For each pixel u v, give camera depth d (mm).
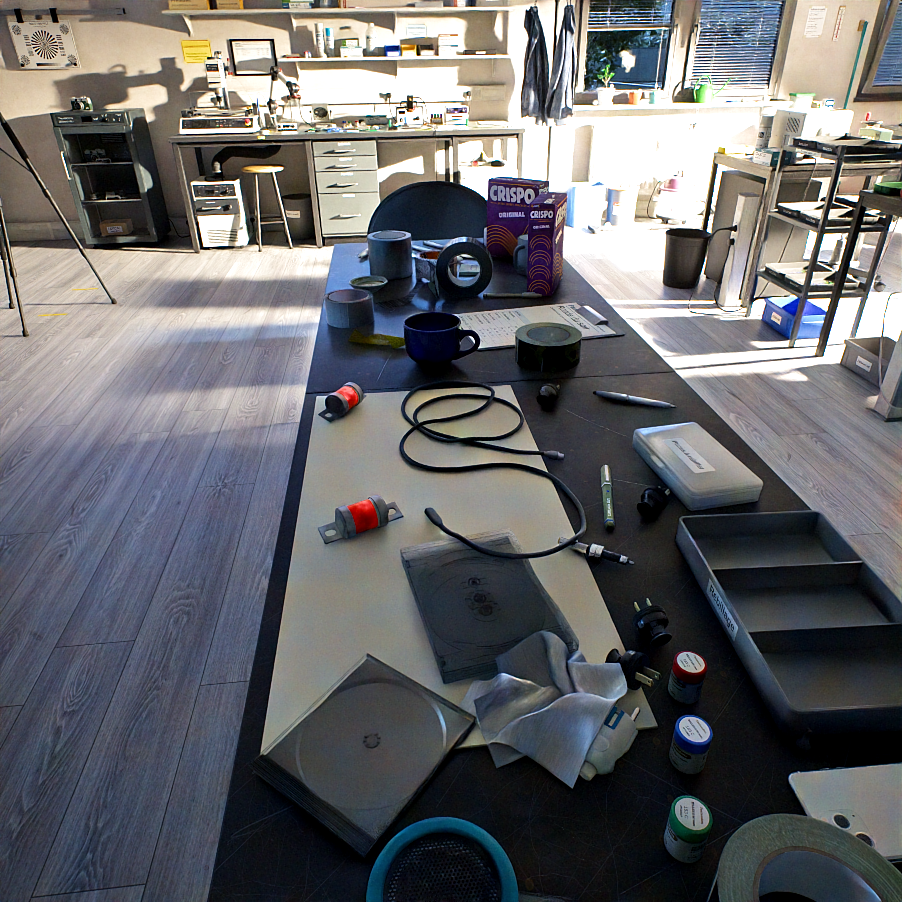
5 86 4960
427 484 897
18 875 1180
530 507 848
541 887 463
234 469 2347
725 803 513
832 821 490
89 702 1498
